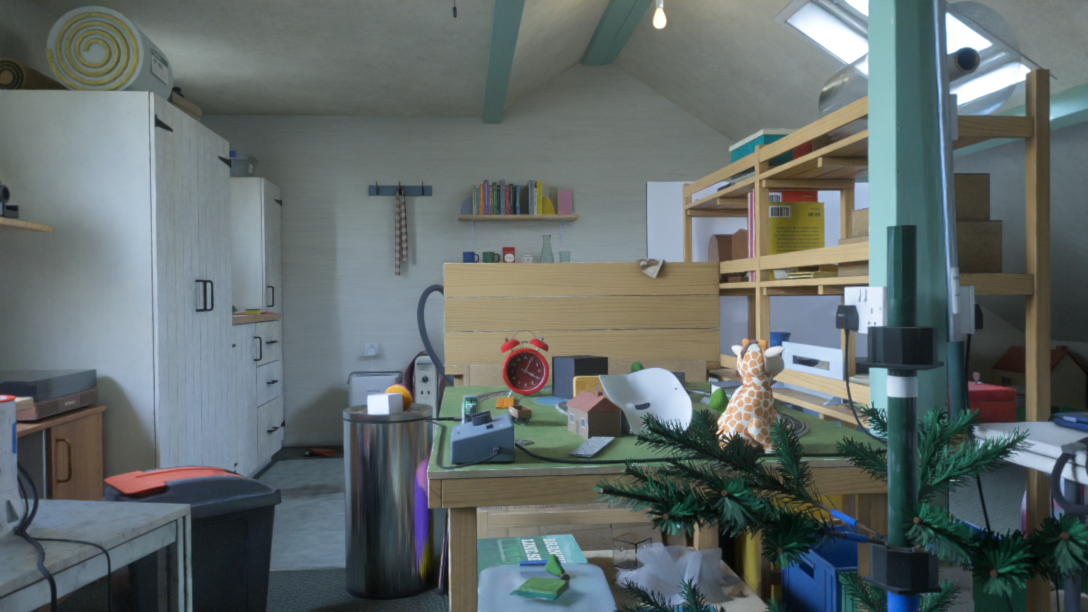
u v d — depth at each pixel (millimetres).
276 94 4965
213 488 2242
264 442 4650
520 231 5678
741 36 4322
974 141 1899
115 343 2946
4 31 3155
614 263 2860
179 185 3201
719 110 5421
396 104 5253
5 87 2975
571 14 4283
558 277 2843
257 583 2328
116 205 2940
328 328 5565
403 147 5595
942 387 1512
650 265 2863
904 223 1501
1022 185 4090
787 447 896
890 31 1507
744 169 2632
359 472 2728
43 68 3446
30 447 2535
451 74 4560
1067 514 1416
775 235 2566
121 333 2947
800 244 2574
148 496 2141
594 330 2857
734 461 887
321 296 5558
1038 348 1689
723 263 2856
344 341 5576
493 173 5655
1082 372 5471
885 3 1523
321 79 4636
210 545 2250
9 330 2912
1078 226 4148
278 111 5415
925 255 1506
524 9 3675
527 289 2833
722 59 4700
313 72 4492
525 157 5674
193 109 3683
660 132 5760
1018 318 5817
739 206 3245
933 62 1502
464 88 4869
